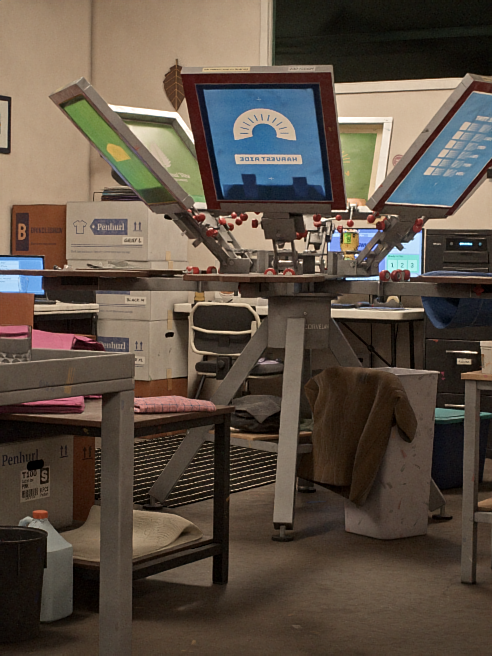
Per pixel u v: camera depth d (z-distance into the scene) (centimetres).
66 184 938.2
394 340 811.1
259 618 430.7
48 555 420.1
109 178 952.2
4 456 462.7
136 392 847.1
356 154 678.4
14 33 889.1
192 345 834.5
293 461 561.0
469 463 478.3
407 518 557.8
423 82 845.2
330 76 503.1
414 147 534.9
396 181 541.9
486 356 478.1
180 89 922.9
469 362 787.3
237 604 447.6
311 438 574.9
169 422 441.9
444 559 519.2
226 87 513.2
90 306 830.6
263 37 893.7
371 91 860.9
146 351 841.9
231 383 605.1
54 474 484.9
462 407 785.9
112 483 275.5
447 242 790.2
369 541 550.1
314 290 595.7
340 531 569.2
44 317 801.1
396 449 551.6
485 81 523.8
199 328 831.2
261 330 602.8
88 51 953.0
